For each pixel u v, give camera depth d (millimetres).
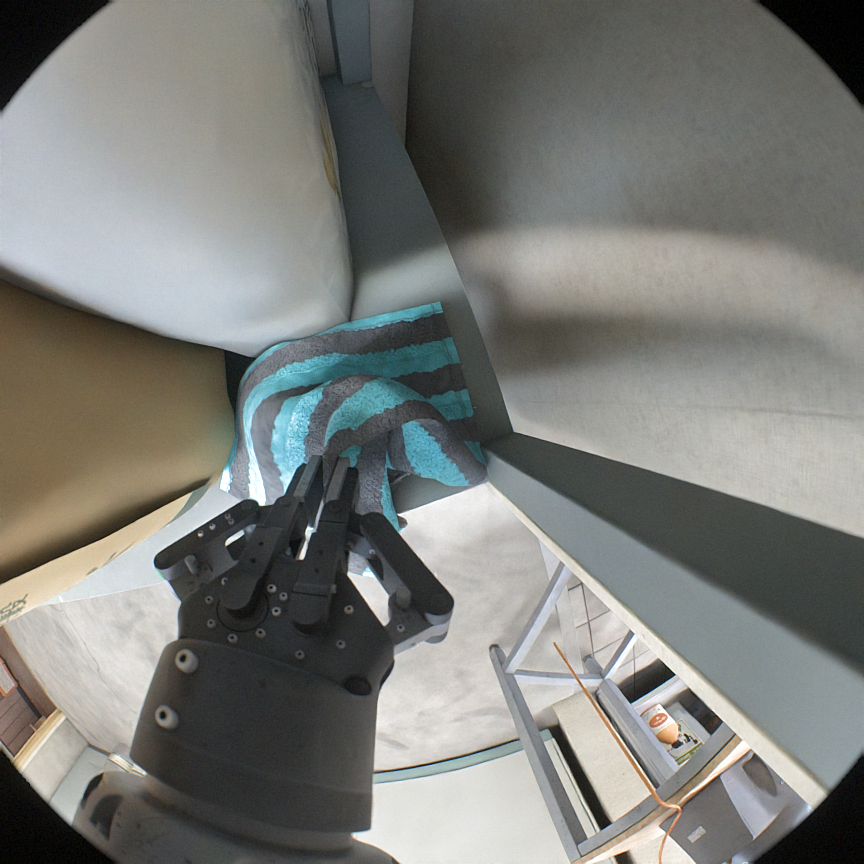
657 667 955
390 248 249
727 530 60
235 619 97
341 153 237
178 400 149
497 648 834
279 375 209
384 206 245
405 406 176
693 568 56
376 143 238
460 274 433
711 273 96
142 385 118
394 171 243
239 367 246
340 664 92
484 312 401
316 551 125
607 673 765
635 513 88
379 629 106
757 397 94
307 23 82
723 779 148
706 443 132
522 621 863
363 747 67
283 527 139
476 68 155
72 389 74
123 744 767
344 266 192
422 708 865
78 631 728
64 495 70
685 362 132
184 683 55
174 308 102
